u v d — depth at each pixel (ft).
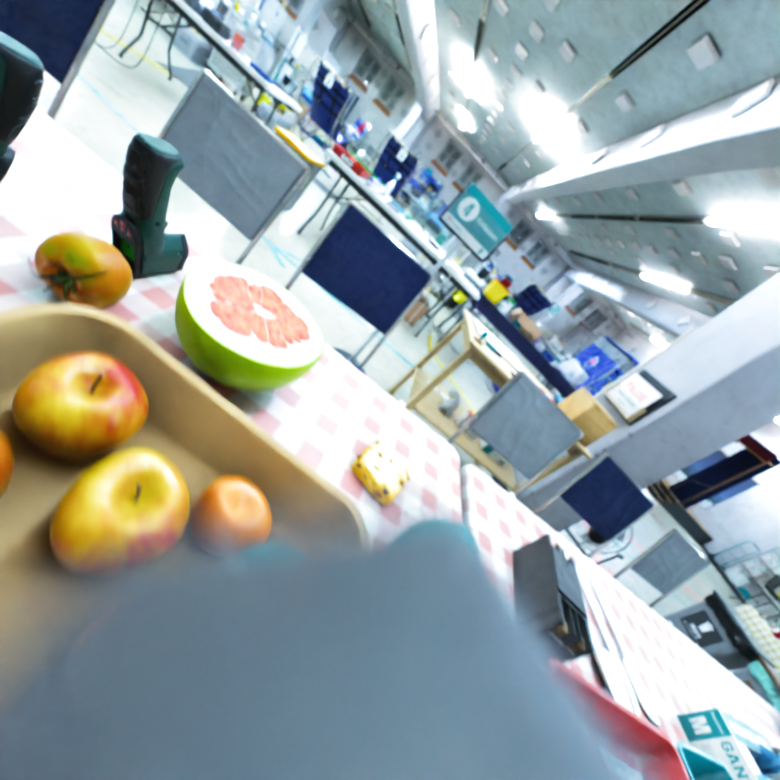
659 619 2.783
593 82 17.030
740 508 31.527
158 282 1.289
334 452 1.376
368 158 41.145
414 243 9.518
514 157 37.991
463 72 30.652
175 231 1.582
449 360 12.004
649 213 23.055
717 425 5.549
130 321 1.086
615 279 43.968
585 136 22.084
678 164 12.785
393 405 1.975
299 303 1.391
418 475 1.686
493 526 1.867
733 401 5.294
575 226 40.981
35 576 0.576
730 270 19.937
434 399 6.384
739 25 9.480
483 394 12.218
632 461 6.135
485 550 1.660
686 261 23.869
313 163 9.248
